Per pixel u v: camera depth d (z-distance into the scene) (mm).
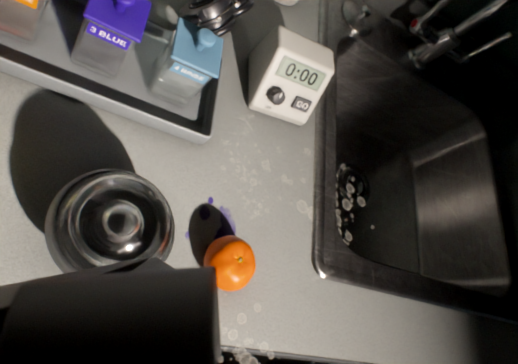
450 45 743
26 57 385
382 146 945
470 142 888
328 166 569
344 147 870
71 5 427
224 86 513
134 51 452
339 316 502
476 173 856
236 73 531
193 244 425
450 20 807
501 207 805
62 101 395
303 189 533
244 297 438
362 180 869
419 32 730
